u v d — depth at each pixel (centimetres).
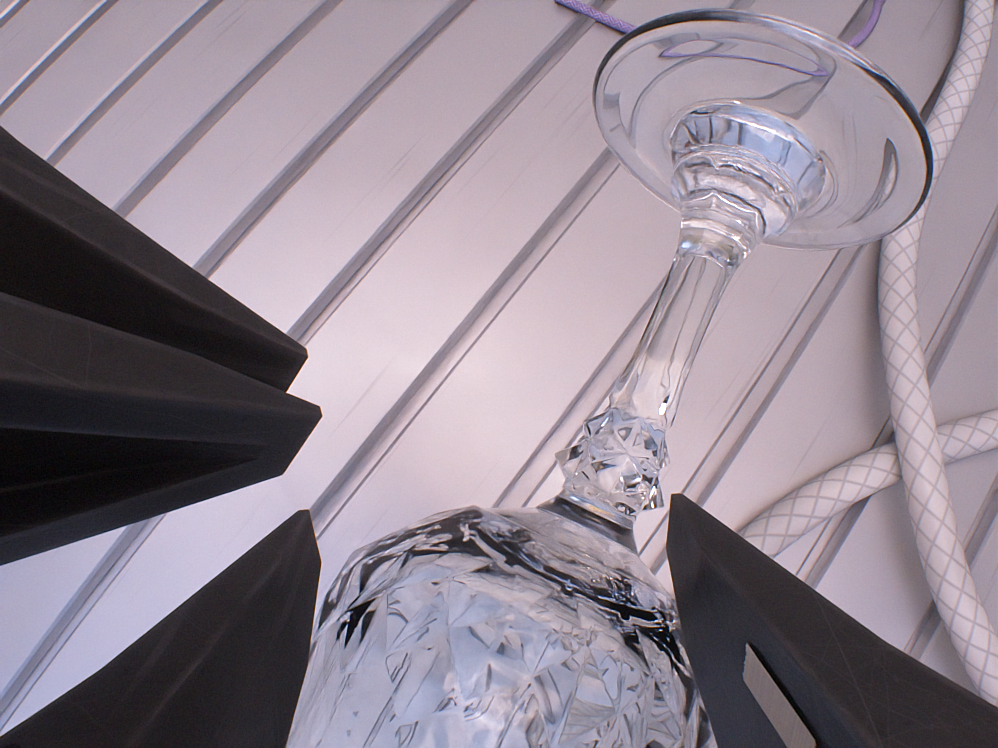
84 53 34.4
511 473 28.3
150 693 5.8
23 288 6.1
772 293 30.3
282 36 34.4
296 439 7.2
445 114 32.9
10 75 34.2
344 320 30.1
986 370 29.3
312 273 30.7
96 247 6.0
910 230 29.2
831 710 5.4
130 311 6.6
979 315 30.1
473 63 33.7
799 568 27.2
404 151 32.3
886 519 27.6
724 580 7.4
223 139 32.7
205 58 34.1
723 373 29.4
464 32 34.3
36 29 35.1
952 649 26.1
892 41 34.3
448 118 32.8
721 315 30.1
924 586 26.8
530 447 28.6
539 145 32.4
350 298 30.4
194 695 6.2
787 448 28.5
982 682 23.2
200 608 7.2
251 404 6.3
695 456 28.4
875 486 26.5
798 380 29.3
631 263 30.7
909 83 33.6
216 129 32.8
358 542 27.6
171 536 27.6
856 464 26.8
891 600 26.7
